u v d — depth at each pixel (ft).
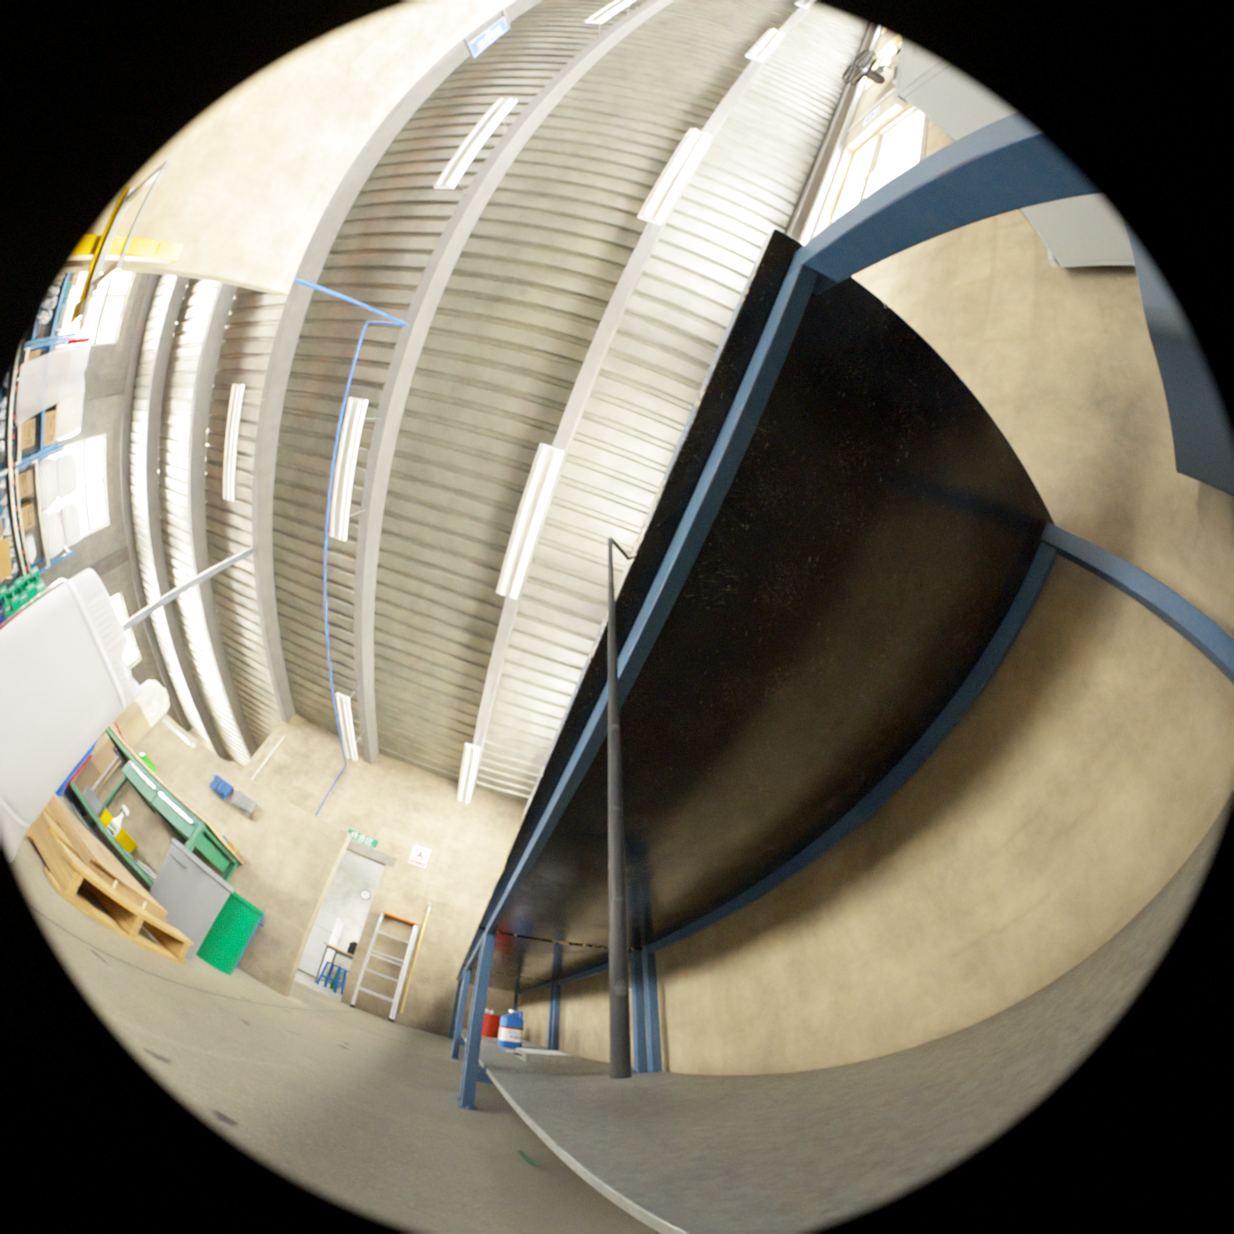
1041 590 1.167
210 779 5.440
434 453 9.876
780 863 2.493
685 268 7.364
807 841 2.327
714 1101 0.836
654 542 1.246
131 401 5.562
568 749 1.710
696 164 4.840
